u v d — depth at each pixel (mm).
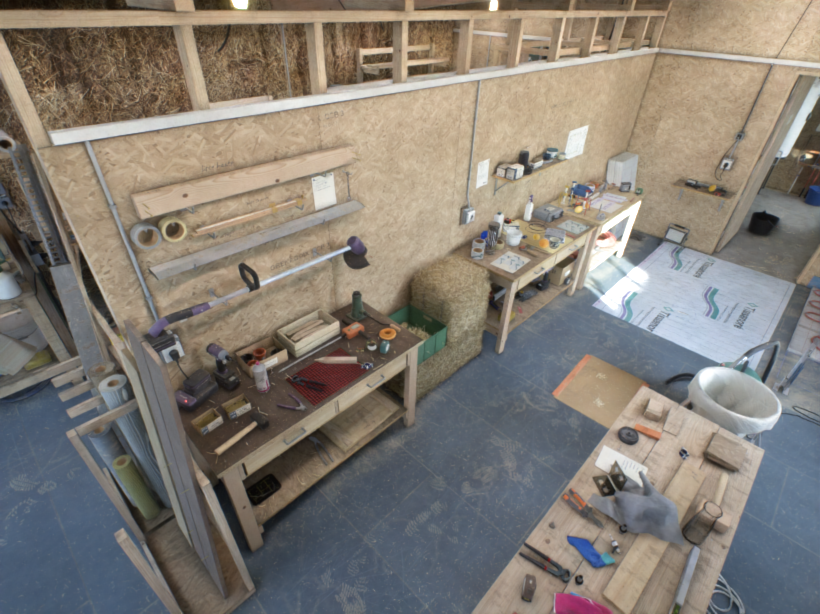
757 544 2577
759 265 5334
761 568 2468
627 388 3576
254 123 2038
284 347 2540
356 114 2427
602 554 1736
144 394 1800
